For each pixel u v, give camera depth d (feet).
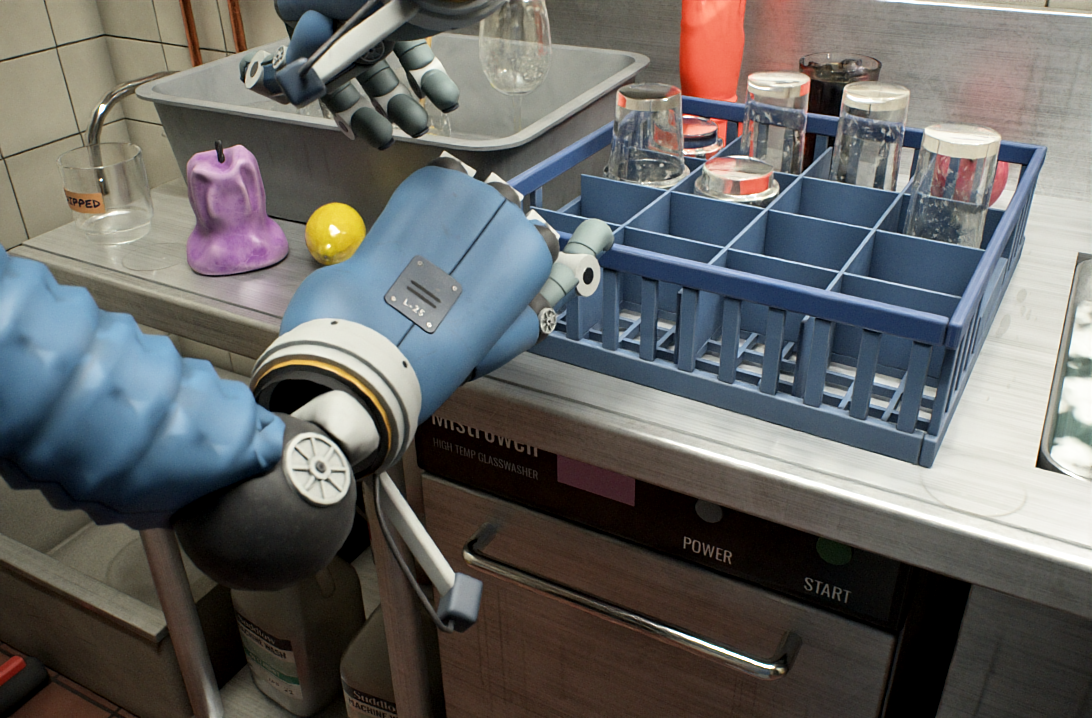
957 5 3.492
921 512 2.096
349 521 1.473
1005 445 2.298
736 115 3.439
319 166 3.311
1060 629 2.127
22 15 5.380
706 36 3.472
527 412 2.507
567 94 4.031
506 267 1.911
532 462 2.866
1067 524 2.054
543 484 2.886
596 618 3.049
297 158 3.337
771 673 2.573
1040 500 2.123
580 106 3.271
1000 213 2.822
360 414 1.545
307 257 3.271
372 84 2.421
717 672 2.895
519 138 2.981
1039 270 3.097
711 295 2.596
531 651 3.288
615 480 2.736
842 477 2.212
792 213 2.824
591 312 2.710
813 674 2.712
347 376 1.574
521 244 1.946
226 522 1.353
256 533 1.356
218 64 3.834
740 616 2.746
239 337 2.950
